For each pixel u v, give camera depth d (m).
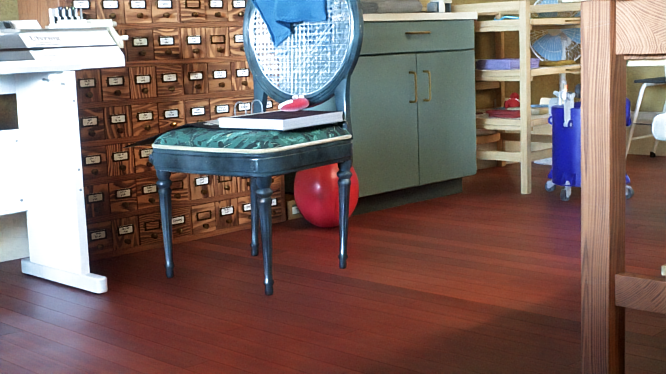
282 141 2.802
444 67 4.282
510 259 3.164
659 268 2.970
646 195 4.268
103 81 3.354
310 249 3.432
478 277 2.946
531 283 2.852
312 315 2.608
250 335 2.452
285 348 2.337
